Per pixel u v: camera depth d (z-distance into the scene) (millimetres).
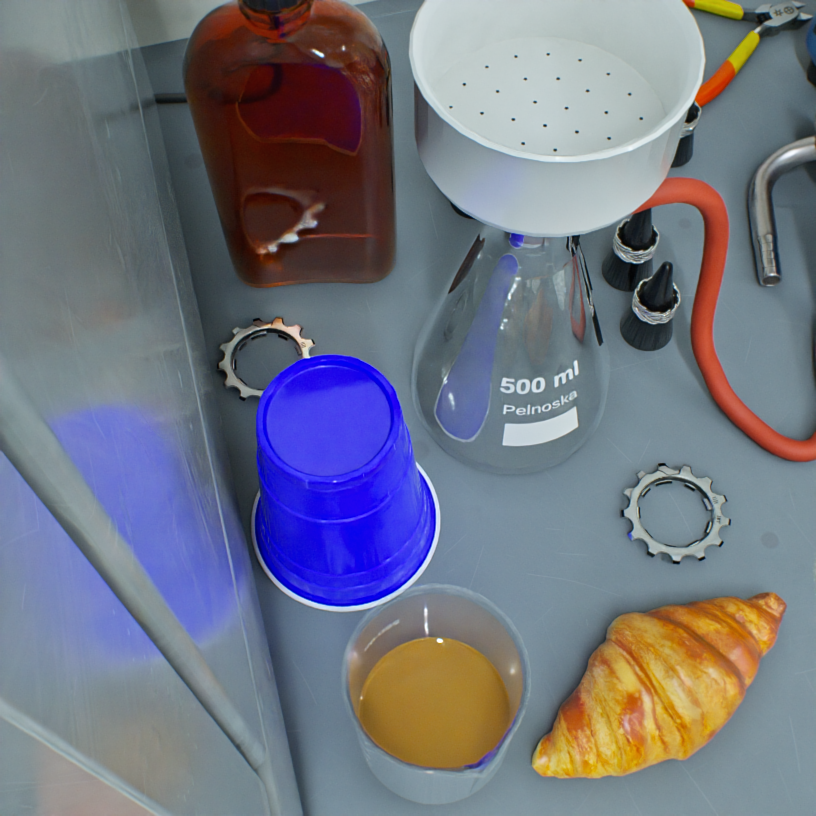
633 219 580
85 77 311
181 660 250
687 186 466
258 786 348
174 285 460
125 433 227
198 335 538
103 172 300
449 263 629
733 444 574
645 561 545
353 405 460
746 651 492
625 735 476
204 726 260
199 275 627
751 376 592
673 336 604
